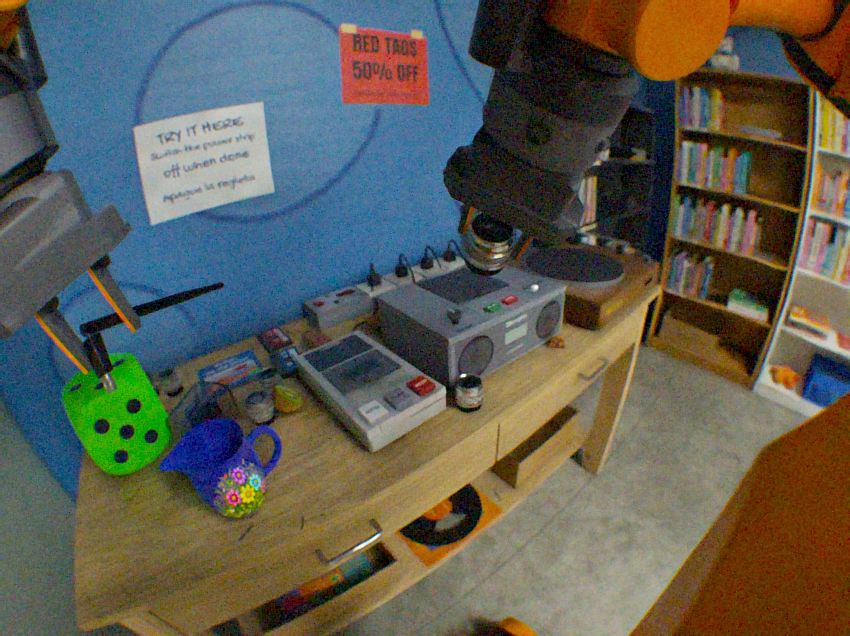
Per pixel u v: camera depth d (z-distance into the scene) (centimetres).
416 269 108.3
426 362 66.2
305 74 73.7
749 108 133.5
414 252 112.4
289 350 78.6
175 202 66.1
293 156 80.0
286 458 51.7
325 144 83.8
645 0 9.2
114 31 42.7
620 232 195.3
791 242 137.3
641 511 116.3
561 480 137.8
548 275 87.0
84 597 24.5
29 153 10.9
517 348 69.9
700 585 5.2
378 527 50.0
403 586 86.4
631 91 16.4
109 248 17.1
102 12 38.8
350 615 77.9
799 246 122.4
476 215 34.0
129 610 25.5
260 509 42.8
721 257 181.2
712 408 158.3
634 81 16.6
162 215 65.1
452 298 70.4
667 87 169.1
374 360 65.3
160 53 51.5
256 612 69.7
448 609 93.9
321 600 80.2
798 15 10.4
